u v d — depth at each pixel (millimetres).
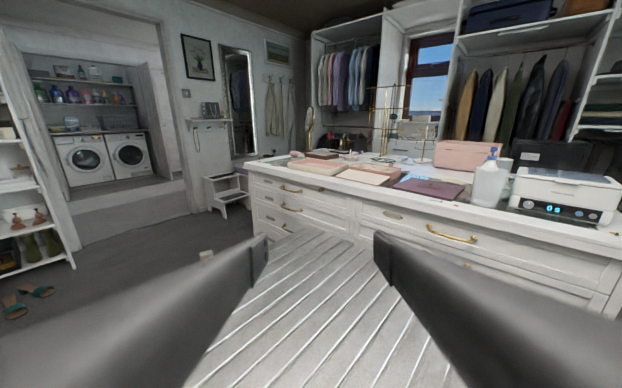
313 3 2617
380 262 95
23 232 1566
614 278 542
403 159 1411
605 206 573
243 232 2433
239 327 546
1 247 1629
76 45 3484
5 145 1675
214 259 66
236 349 494
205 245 2191
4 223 1677
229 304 64
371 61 2617
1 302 1525
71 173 3838
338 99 3052
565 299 611
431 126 2861
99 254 2047
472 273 51
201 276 54
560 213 628
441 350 50
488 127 2093
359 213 955
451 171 1170
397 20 2527
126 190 3756
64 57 3424
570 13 1641
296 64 3683
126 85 4431
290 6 2692
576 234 557
